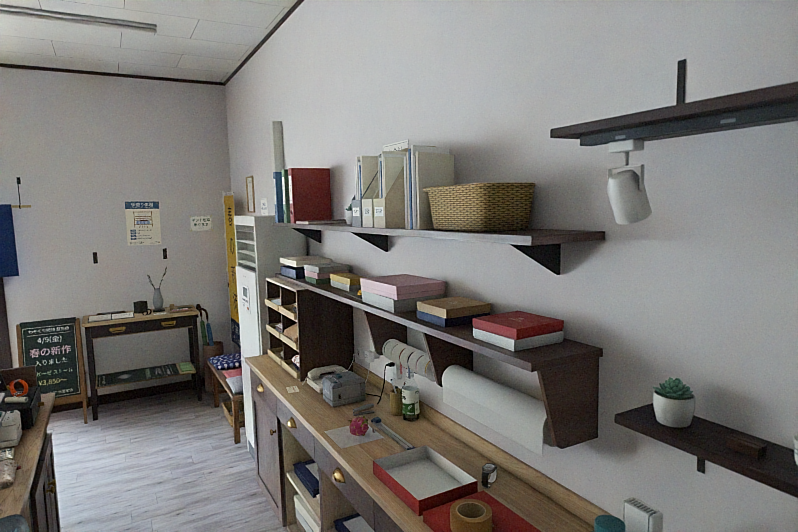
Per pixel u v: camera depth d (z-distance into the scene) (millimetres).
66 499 3464
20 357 4536
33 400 2422
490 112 1808
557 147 1556
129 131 5076
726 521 1203
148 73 5009
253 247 3762
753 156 1093
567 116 1514
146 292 5267
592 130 1073
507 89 1725
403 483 1787
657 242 1297
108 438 4378
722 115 896
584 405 1465
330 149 3088
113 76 4971
